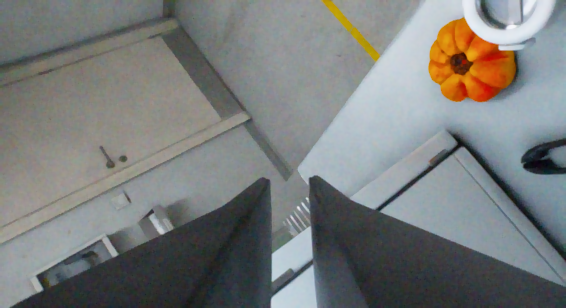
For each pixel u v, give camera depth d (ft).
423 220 1.588
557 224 1.725
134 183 8.481
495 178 1.857
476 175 1.775
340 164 2.759
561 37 1.390
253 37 8.263
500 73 1.499
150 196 8.458
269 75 8.462
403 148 2.223
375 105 2.236
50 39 8.976
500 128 1.722
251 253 0.220
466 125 1.845
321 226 0.235
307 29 6.873
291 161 9.452
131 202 8.289
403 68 1.970
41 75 8.932
